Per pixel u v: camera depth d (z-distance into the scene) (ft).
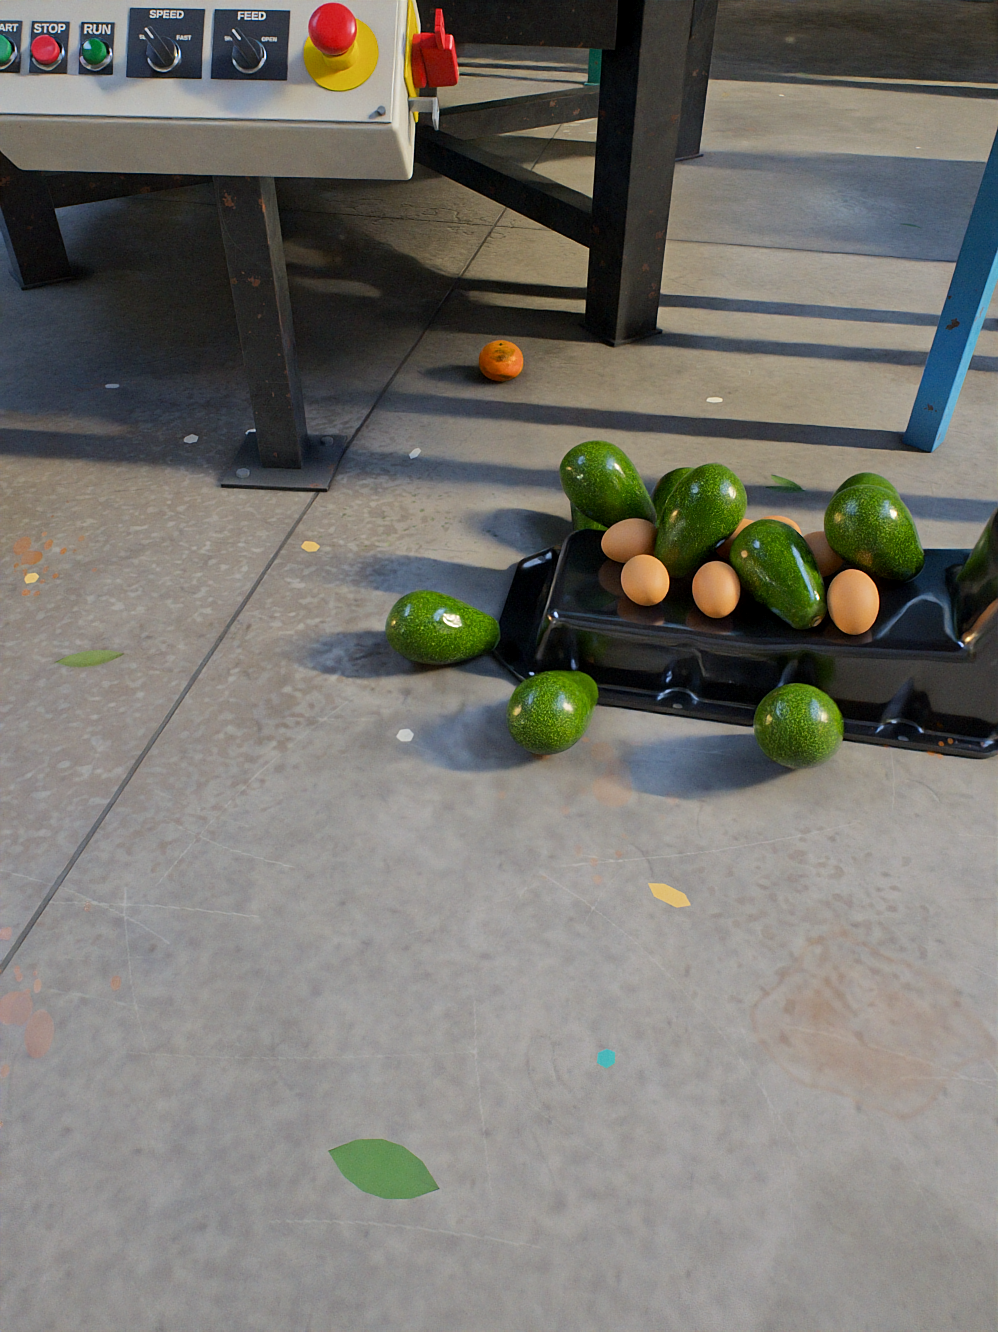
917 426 4.175
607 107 4.440
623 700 3.028
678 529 3.018
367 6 2.793
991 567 2.792
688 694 3.079
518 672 3.156
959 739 2.939
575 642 3.026
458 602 3.103
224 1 2.816
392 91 2.787
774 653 2.903
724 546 3.140
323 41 2.668
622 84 4.311
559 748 2.772
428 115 6.087
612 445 3.155
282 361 3.745
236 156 2.984
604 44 4.168
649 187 4.569
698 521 2.987
